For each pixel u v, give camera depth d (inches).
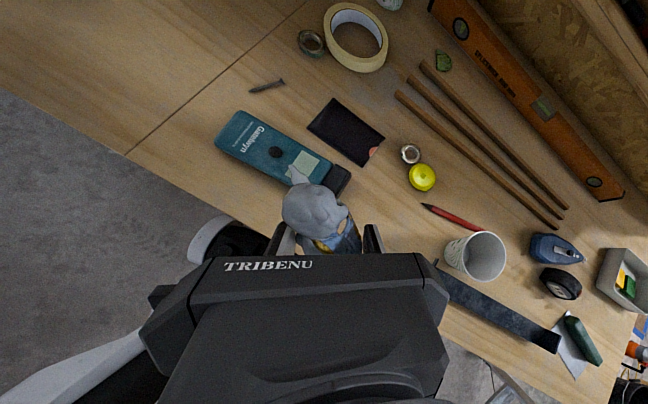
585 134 24.79
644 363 68.13
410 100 16.90
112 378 13.20
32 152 31.23
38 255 31.04
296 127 14.58
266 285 3.64
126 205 34.35
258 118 13.85
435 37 18.53
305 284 3.85
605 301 24.84
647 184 26.89
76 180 32.60
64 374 11.26
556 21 18.70
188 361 2.66
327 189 5.62
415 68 17.77
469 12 17.09
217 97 13.16
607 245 25.36
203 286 3.36
